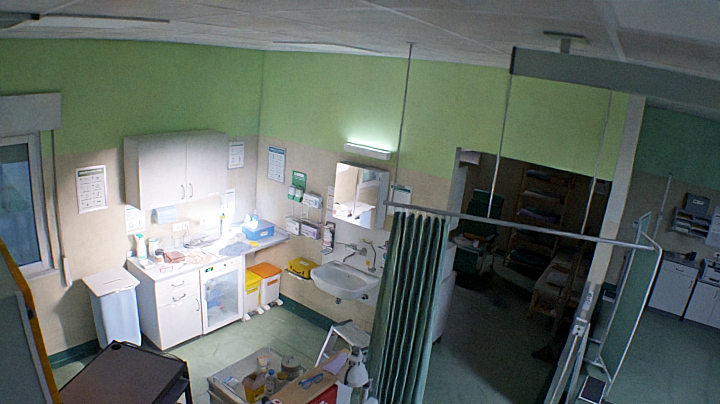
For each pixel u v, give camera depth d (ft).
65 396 6.358
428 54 9.652
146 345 13.338
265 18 5.440
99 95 11.092
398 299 8.481
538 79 10.205
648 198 19.307
